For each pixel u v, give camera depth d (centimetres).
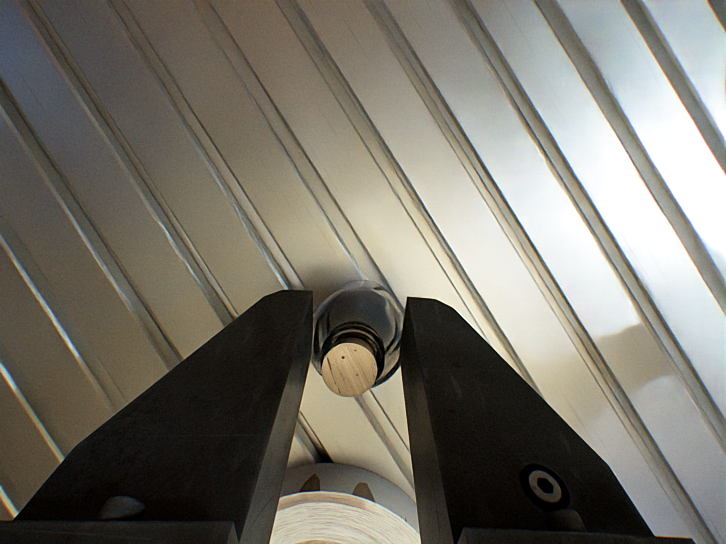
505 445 6.6
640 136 18.8
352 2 18.6
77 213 19.5
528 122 19.8
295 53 18.7
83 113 18.8
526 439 6.7
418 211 20.1
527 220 18.9
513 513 5.5
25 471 19.3
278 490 7.5
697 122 19.5
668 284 19.0
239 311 19.0
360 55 18.7
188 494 5.3
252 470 5.7
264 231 20.1
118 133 20.0
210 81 18.7
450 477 5.9
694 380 19.5
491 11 18.6
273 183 18.9
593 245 18.9
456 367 8.4
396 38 19.5
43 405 20.0
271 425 6.5
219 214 18.9
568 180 19.5
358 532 16.9
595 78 19.0
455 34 18.6
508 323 19.1
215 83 18.7
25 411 19.2
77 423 19.2
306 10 18.6
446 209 18.9
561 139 18.8
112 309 19.0
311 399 19.2
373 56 18.7
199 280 19.2
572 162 18.8
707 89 18.7
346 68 18.7
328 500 16.9
